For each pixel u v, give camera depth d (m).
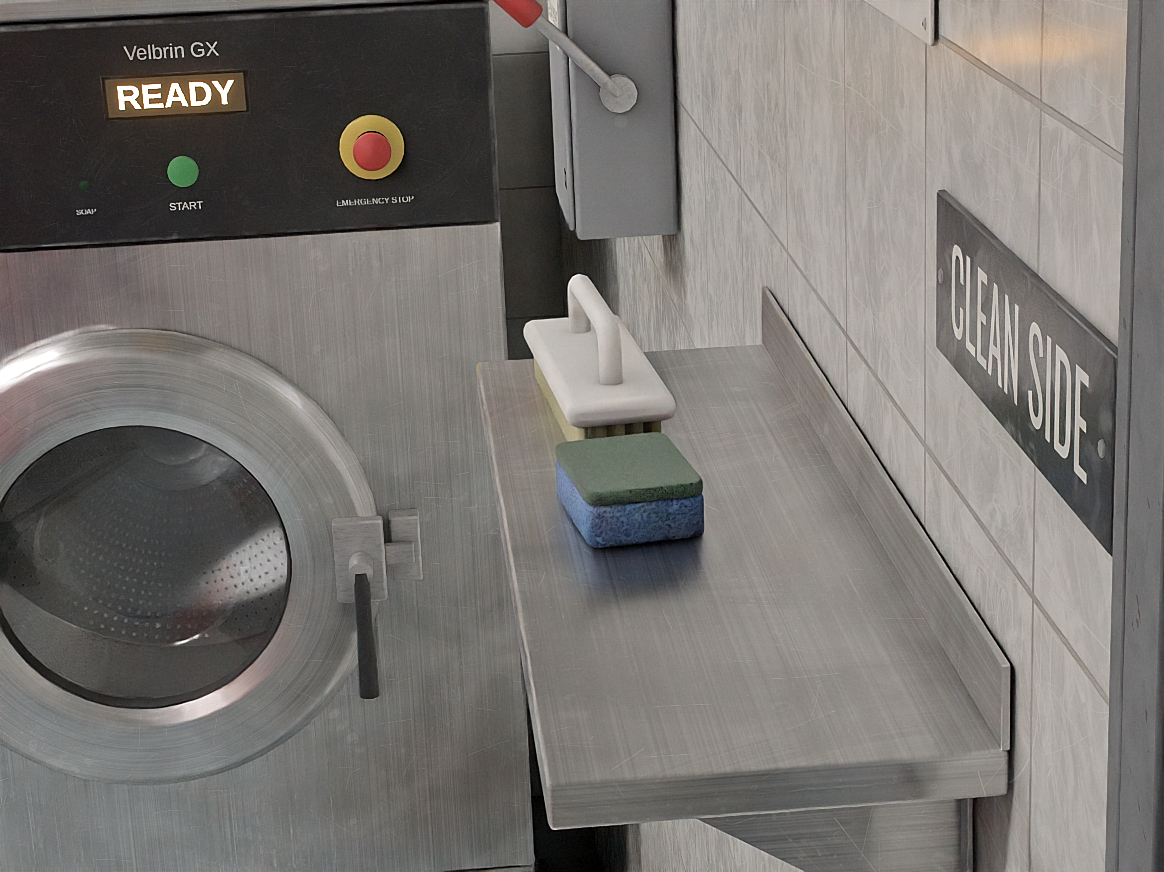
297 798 3.008
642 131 2.149
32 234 2.760
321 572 2.875
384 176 2.769
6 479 2.814
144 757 2.927
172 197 2.761
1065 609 0.967
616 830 3.428
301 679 2.915
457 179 2.783
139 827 3.002
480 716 2.997
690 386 1.601
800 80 1.502
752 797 1.062
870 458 1.324
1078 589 0.946
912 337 1.222
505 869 3.065
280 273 2.810
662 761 1.070
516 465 1.462
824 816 1.155
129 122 2.732
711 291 1.996
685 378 1.619
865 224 1.325
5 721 2.899
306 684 2.918
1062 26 0.918
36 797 2.978
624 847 3.303
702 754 1.075
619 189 2.162
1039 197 0.966
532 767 4.046
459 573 2.939
